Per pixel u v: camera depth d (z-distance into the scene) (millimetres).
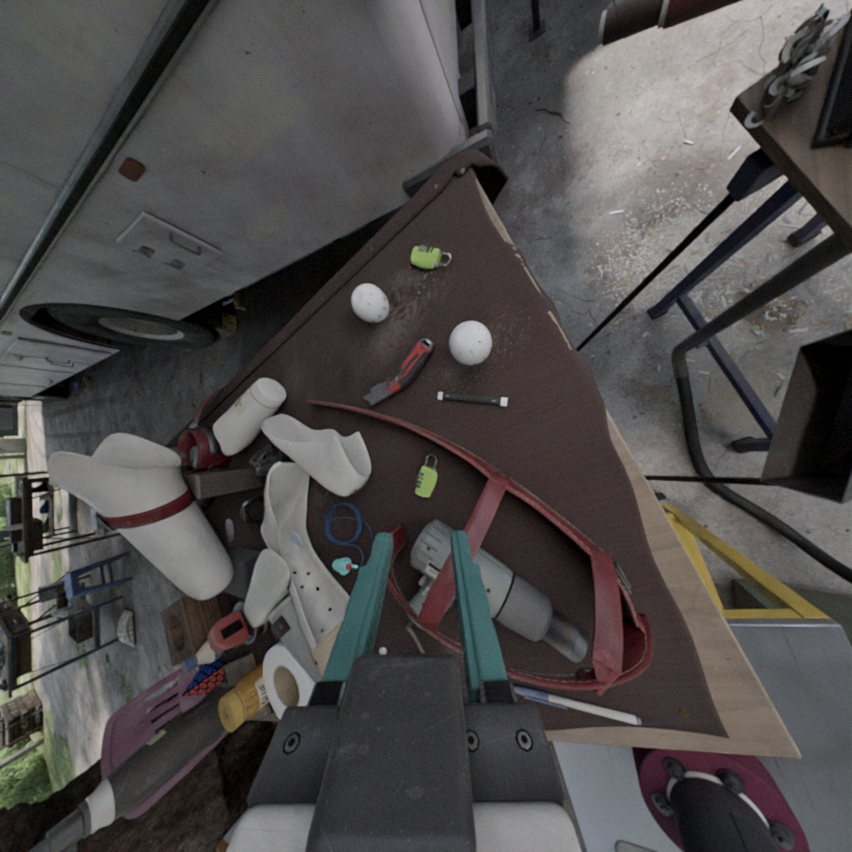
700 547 930
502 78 1225
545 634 323
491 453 399
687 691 300
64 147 742
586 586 344
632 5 272
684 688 301
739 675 281
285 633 498
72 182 825
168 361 2830
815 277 808
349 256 1658
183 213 973
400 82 640
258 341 2097
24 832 1342
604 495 334
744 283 876
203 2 497
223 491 576
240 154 783
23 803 1413
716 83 903
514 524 384
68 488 429
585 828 478
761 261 858
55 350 2181
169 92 637
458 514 424
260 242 1134
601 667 240
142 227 999
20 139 718
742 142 876
